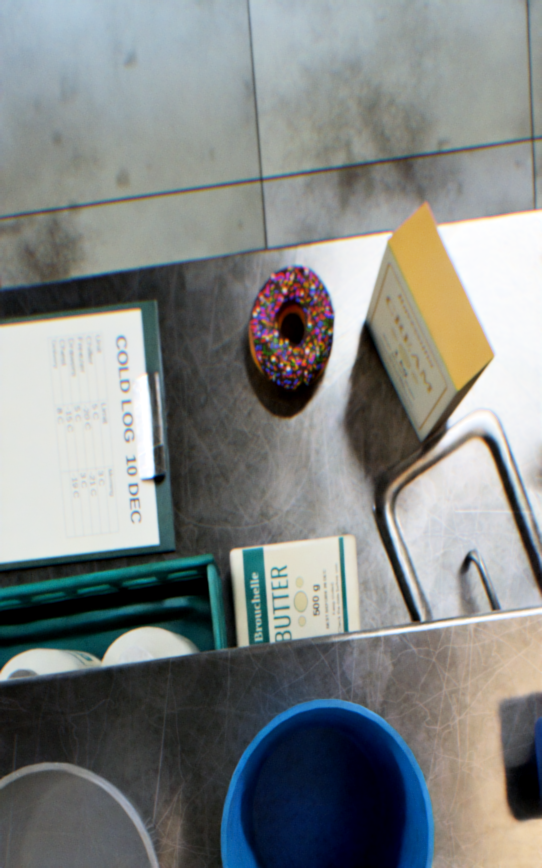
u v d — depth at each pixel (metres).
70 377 0.953
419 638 0.492
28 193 1.721
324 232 1.730
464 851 0.508
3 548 0.976
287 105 1.701
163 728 0.498
